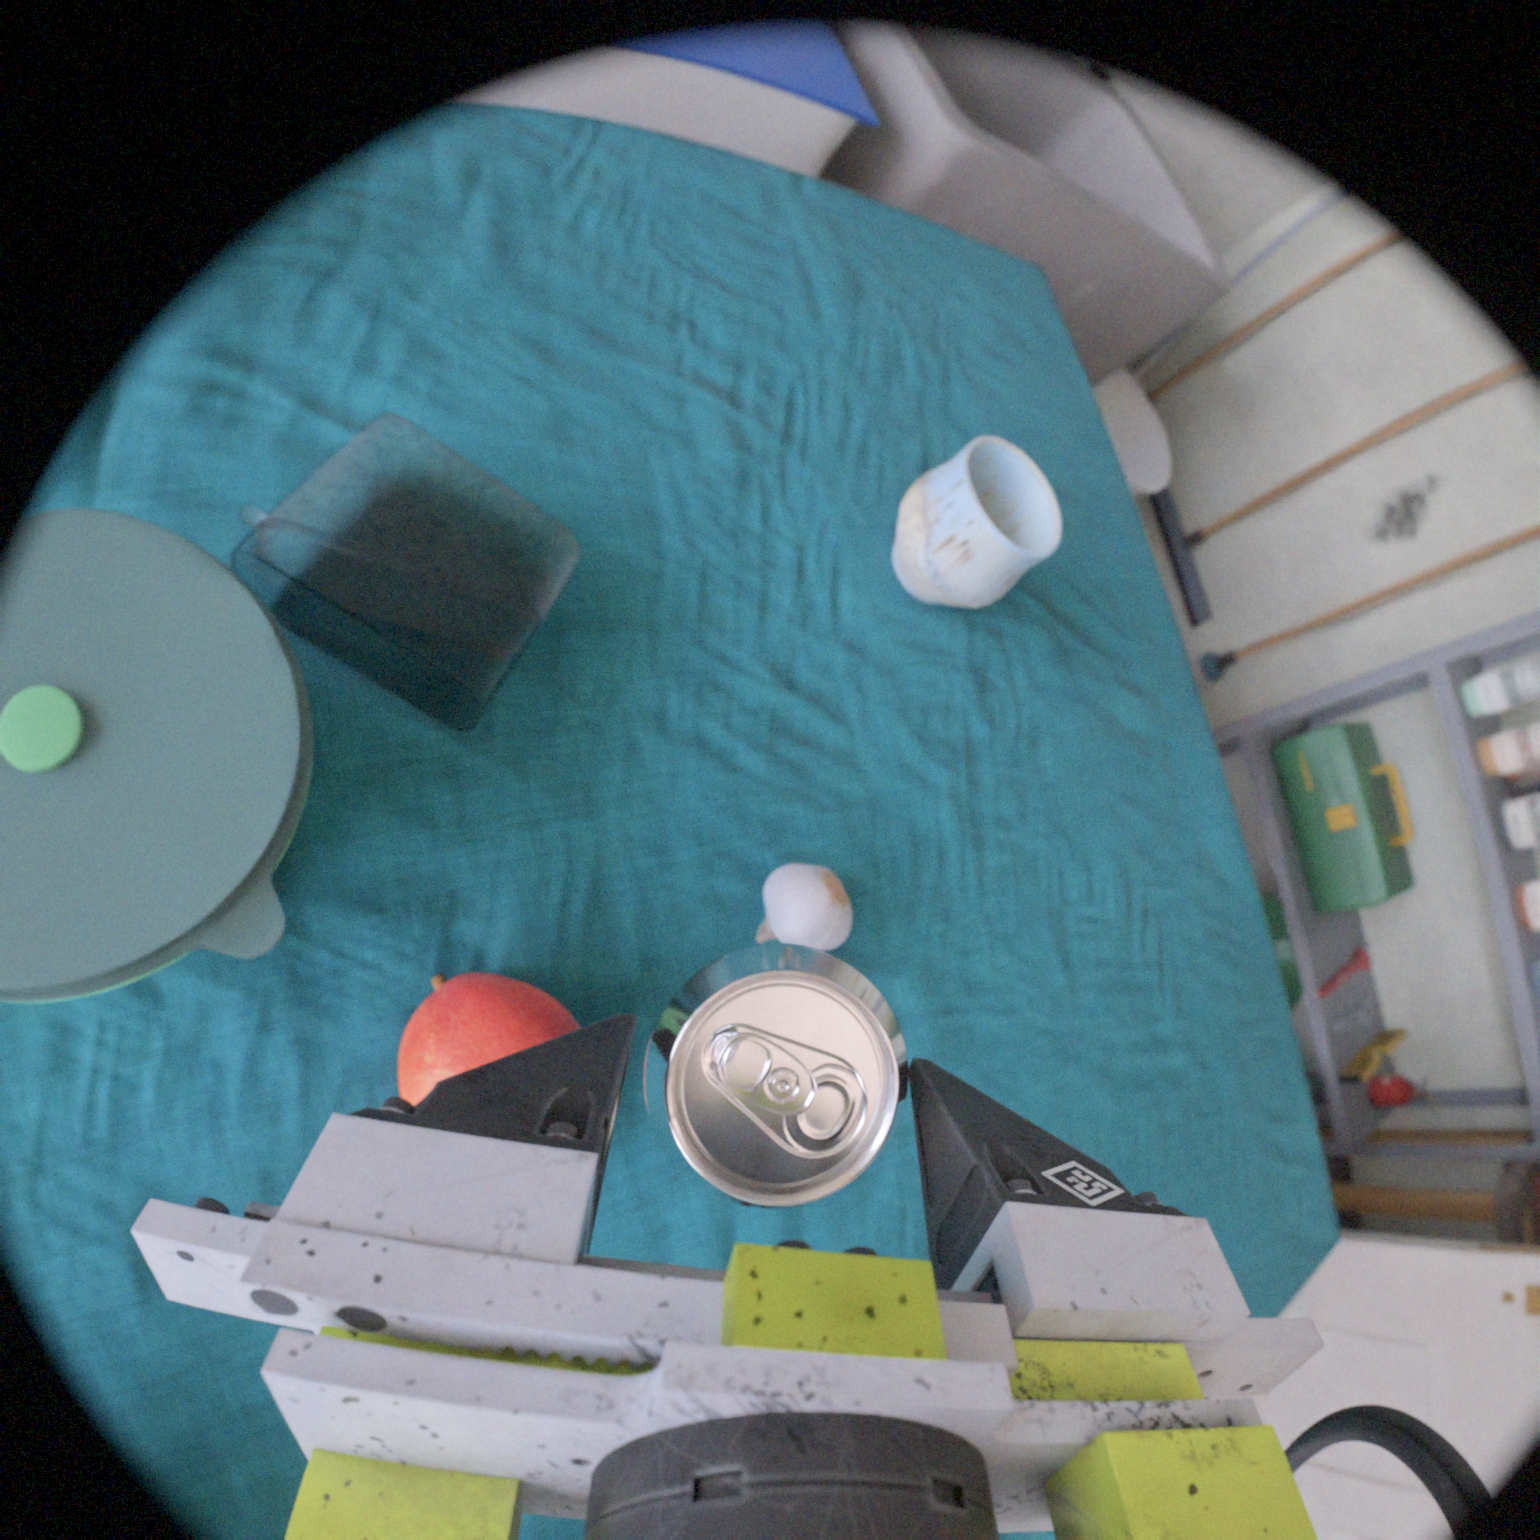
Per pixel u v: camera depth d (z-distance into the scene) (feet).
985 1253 0.454
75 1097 0.823
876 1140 0.583
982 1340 0.361
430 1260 0.327
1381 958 5.515
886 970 1.523
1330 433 5.041
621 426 1.405
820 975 0.579
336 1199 0.341
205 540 0.996
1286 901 5.053
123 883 0.683
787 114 2.026
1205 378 5.667
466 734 1.166
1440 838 5.042
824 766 1.526
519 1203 0.366
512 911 1.161
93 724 0.687
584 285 1.411
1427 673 4.892
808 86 1.973
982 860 1.719
